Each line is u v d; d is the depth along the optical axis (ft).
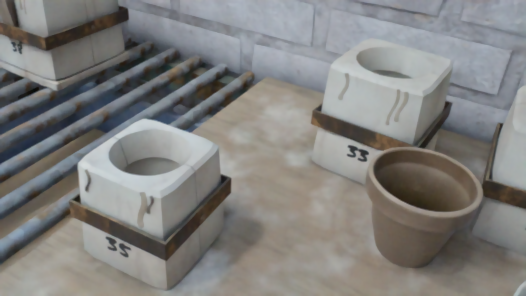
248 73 3.067
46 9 2.557
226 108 2.697
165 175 1.559
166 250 1.542
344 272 1.779
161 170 1.837
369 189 1.718
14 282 1.672
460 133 2.654
